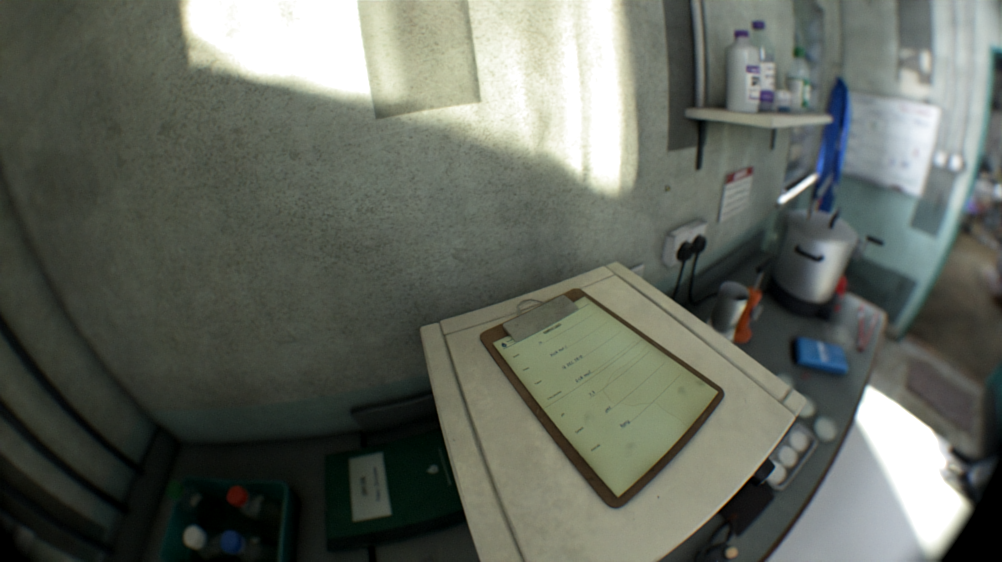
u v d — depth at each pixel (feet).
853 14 2.239
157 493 0.767
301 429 1.574
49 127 0.461
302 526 0.975
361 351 1.491
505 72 1.225
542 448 0.642
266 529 0.885
